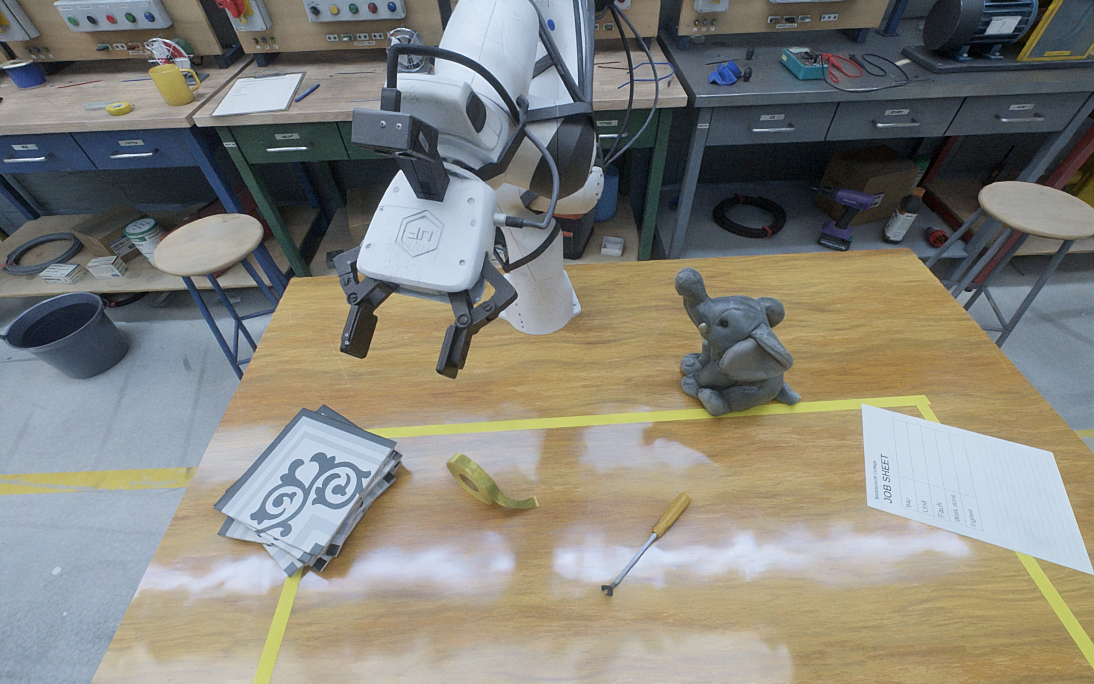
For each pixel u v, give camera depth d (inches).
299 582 27.99
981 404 34.88
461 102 13.50
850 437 33.37
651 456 32.81
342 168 89.25
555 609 26.67
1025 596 26.46
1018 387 35.79
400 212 15.42
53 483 63.85
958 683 23.94
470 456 33.19
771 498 30.59
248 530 29.18
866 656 24.80
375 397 36.82
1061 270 86.81
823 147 89.10
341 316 42.96
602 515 30.16
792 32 71.12
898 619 25.88
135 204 93.58
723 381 33.13
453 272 14.72
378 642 25.83
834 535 28.94
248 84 62.47
